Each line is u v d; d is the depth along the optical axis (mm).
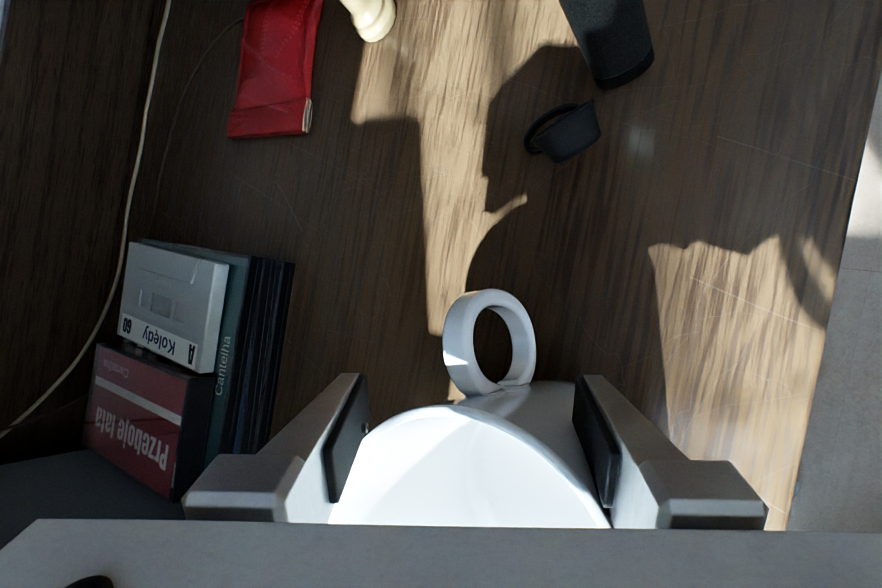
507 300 150
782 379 152
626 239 181
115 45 371
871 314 525
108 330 386
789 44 158
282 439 87
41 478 290
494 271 209
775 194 157
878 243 527
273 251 286
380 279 242
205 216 327
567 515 178
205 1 348
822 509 534
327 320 259
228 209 313
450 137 226
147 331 279
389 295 238
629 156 183
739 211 162
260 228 295
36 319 357
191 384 243
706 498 66
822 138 152
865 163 538
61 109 349
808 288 151
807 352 150
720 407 161
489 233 212
